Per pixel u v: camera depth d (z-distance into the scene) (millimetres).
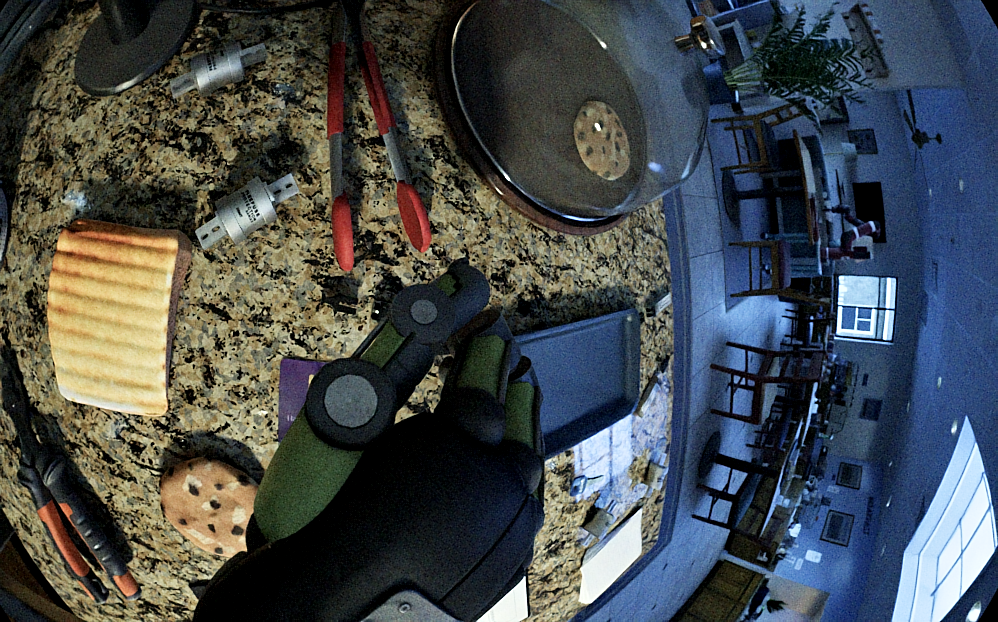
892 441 3362
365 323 220
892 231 3271
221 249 165
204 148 150
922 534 1026
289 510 57
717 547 3565
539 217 272
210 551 145
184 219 149
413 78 222
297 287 194
